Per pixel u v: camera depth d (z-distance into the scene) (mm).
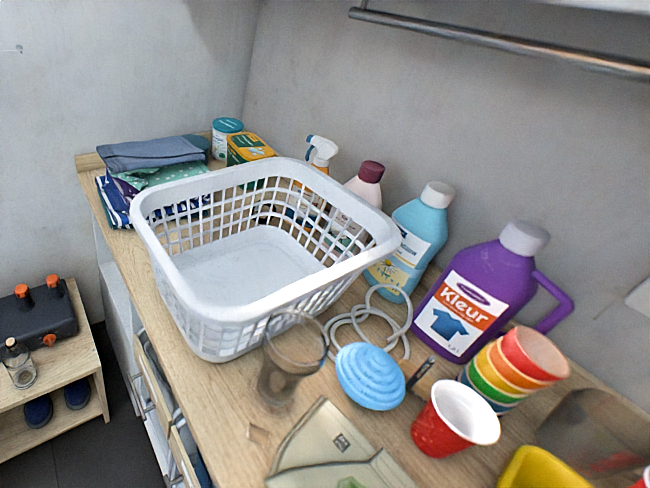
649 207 488
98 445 1269
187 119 1209
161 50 1031
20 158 1017
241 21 1098
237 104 1273
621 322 538
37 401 1256
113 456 1244
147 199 665
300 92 1026
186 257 793
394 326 690
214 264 810
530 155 591
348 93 882
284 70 1065
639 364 530
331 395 585
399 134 787
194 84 1146
